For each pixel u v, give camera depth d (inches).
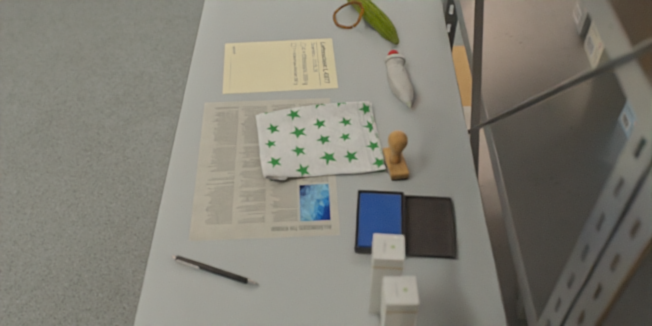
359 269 36.15
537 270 33.17
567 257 33.67
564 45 45.42
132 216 83.66
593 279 24.17
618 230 22.07
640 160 20.50
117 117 96.08
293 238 37.62
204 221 38.53
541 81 42.91
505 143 39.18
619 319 31.26
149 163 89.81
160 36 109.12
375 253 30.51
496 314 34.16
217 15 52.47
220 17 52.28
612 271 22.61
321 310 34.47
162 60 104.84
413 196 39.21
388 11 52.48
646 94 20.34
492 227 54.44
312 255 36.82
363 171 40.73
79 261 79.15
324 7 52.98
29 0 116.85
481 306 34.49
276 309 34.55
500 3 48.92
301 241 37.47
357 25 51.28
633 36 21.76
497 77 43.25
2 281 77.41
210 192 40.02
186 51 106.31
